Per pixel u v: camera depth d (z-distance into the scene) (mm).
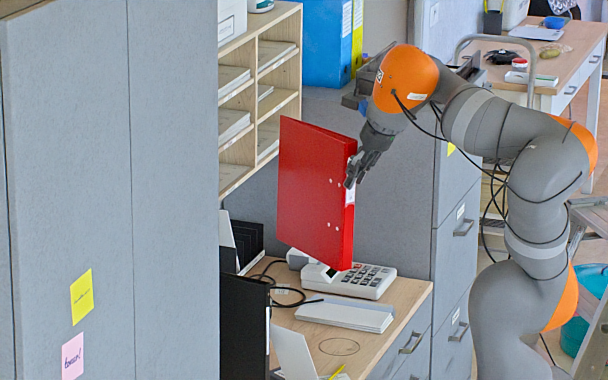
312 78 4369
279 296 4178
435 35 6411
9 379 2622
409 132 4199
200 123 3160
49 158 2593
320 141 3699
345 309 4065
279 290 4214
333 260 3746
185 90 3070
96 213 2778
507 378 3609
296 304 4088
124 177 2865
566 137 3292
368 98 4274
